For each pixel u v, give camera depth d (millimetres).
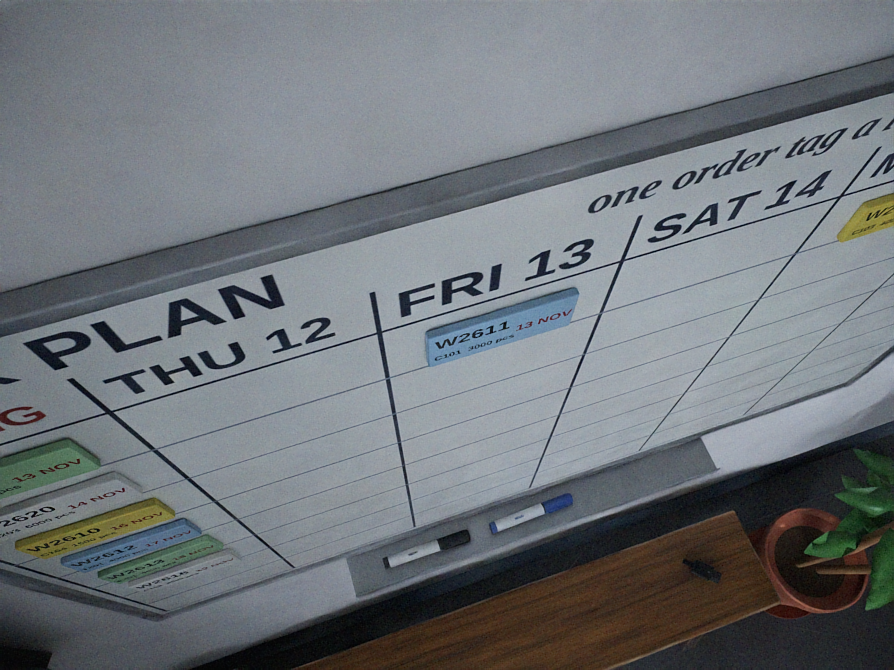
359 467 745
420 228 407
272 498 740
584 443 974
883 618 1976
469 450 823
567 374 706
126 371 436
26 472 490
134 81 279
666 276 579
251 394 518
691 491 1849
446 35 310
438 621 1564
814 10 375
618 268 537
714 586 1600
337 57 301
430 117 350
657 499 1771
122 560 727
